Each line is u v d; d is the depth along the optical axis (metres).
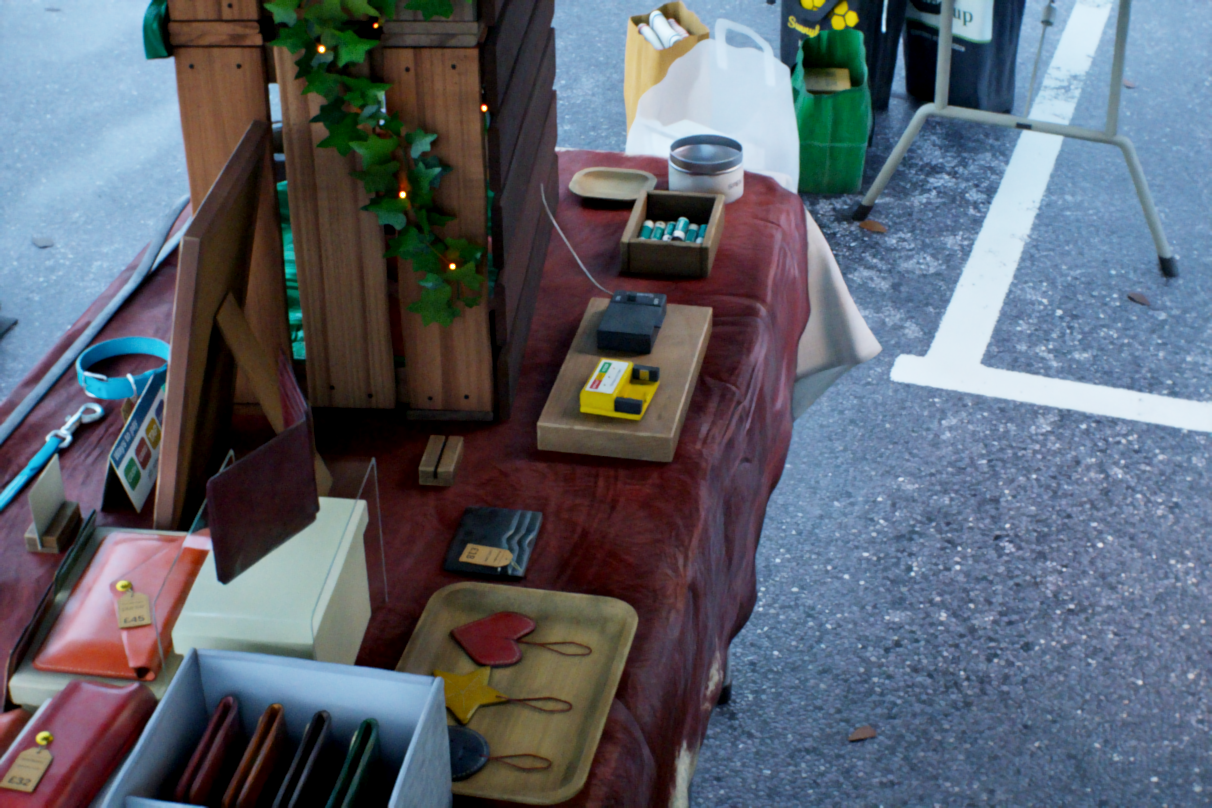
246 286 1.756
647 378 1.836
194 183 1.730
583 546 1.663
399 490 1.744
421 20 1.634
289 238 2.176
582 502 1.724
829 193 4.057
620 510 1.709
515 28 1.773
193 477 1.694
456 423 1.844
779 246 2.175
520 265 1.883
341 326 1.799
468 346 1.800
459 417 1.844
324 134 1.695
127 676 1.423
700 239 2.138
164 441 1.574
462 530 1.676
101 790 1.330
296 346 1.952
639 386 1.831
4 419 1.848
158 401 1.806
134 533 1.587
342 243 1.752
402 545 1.668
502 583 1.619
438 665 1.518
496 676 1.504
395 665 1.524
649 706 1.499
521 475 1.763
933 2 4.372
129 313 2.042
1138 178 3.648
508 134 1.750
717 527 1.763
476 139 1.687
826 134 3.963
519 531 1.675
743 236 2.186
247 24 1.643
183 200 2.198
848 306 2.411
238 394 1.848
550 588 1.612
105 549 1.566
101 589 1.506
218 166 1.719
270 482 1.376
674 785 1.591
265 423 1.847
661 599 1.596
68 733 1.326
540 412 1.860
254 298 1.790
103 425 1.846
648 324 1.904
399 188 1.718
